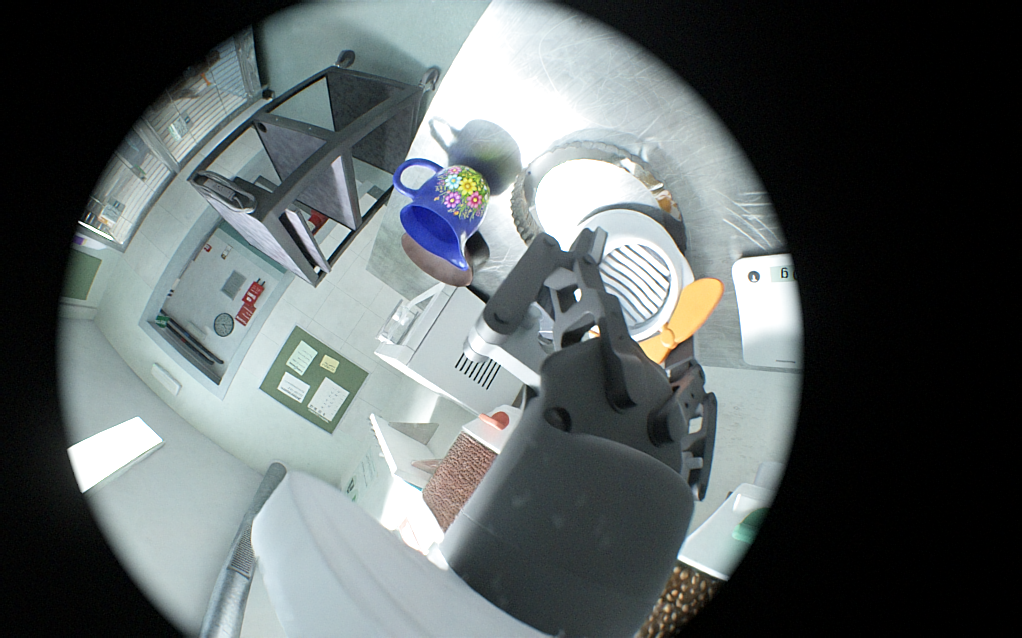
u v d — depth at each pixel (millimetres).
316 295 1778
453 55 603
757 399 179
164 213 1237
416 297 934
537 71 132
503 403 706
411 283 891
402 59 689
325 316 1807
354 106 917
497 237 427
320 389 1804
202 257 2406
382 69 775
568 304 107
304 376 1764
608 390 71
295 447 1758
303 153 794
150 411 1132
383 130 1035
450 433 981
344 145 683
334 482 1861
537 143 217
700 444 72
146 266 1228
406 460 693
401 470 588
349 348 1875
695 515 199
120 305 1136
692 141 93
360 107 914
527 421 74
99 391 733
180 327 2306
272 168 2264
